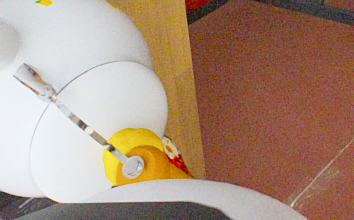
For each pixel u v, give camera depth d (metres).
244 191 0.083
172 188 0.080
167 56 0.482
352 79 1.126
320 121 1.023
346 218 0.817
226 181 0.921
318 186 0.881
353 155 0.931
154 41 0.456
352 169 0.903
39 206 0.412
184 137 0.587
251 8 1.483
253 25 1.396
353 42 1.252
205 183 0.084
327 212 0.832
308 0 0.829
